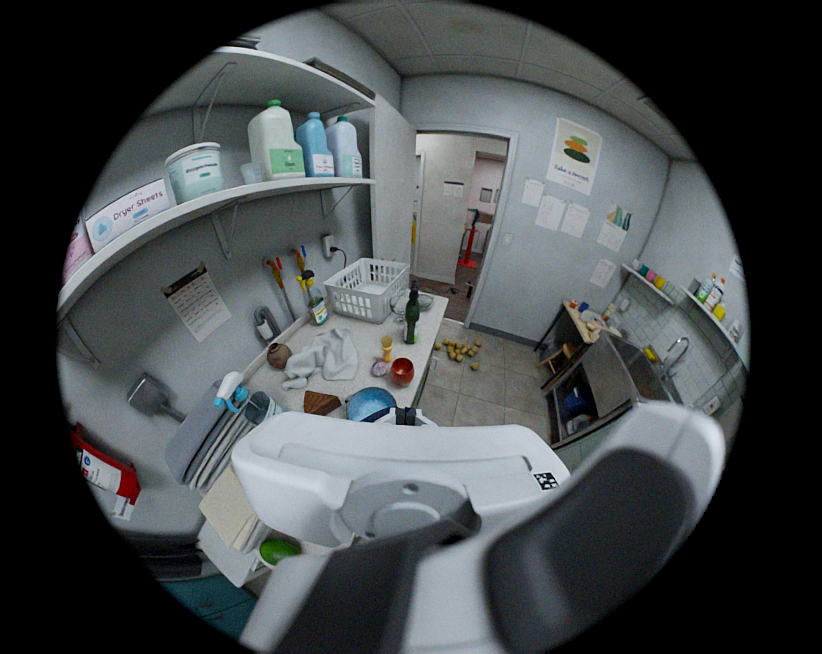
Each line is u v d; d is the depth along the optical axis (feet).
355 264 3.039
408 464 0.278
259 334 2.180
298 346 2.263
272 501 0.170
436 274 10.172
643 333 2.590
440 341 6.638
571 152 2.111
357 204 3.265
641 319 2.695
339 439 0.319
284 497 0.169
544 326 5.809
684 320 1.258
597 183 2.267
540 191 3.226
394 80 1.931
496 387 5.227
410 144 3.192
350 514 0.199
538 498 0.173
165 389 0.976
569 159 2.269
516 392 5.076
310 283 2.153
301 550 0.744
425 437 0.352
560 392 4.288
